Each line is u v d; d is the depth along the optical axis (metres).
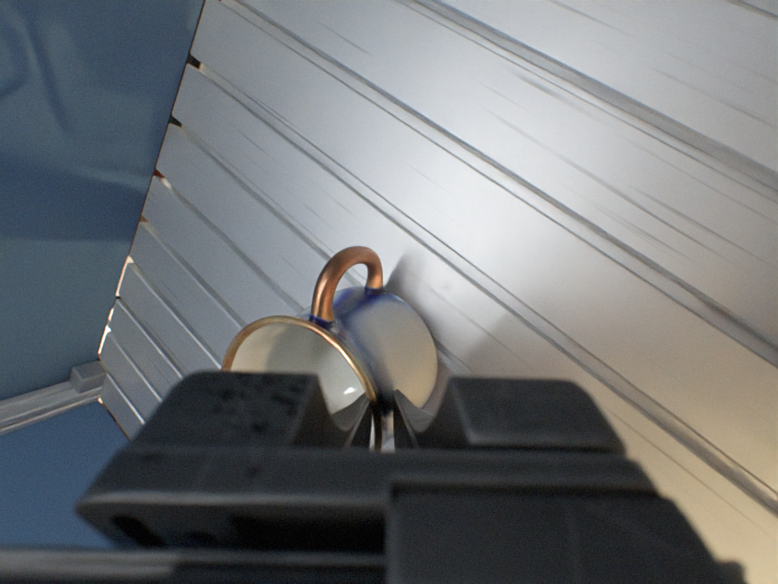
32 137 0.233
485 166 0.197
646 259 0.162
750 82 0.137
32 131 0.231
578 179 0.168
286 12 0.228
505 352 0.196
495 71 0.178
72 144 0.253
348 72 0.221
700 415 0.160
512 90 0.175
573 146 0.167
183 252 0.313
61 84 0.226
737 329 0.159
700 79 0.144
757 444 0.153
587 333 0.176
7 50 0.198
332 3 0.212
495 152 0.183
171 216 0.313
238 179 0.278
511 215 0.184
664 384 0.165
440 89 0.191
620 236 0.164
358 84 0.225
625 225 0.162
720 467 0.169
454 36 0.184
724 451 0.158
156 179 0.315
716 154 0.150
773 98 0.135
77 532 0.321
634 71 0.153
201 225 0.296
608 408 0.177
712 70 0.142
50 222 0.276
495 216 0.188
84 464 0.366
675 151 0.151
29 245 0.275
